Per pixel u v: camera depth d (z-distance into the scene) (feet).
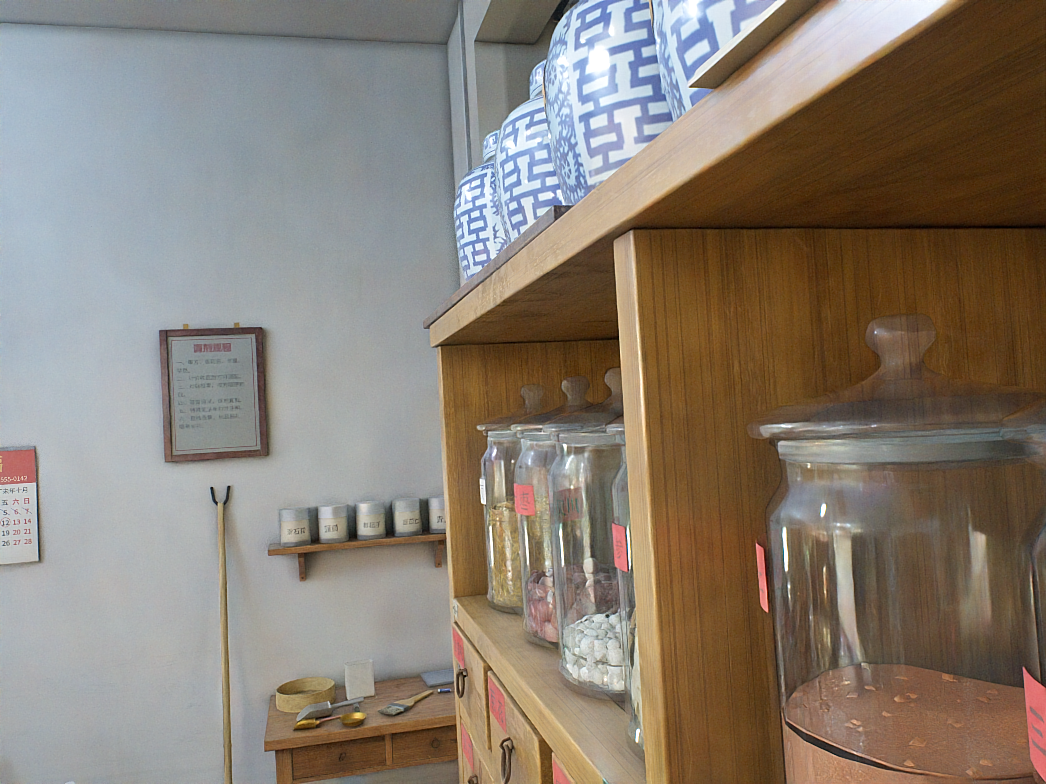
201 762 9.786
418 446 10.549
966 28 0.648
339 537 9.867
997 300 1.451
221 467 9.986
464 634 2.955
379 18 10.057
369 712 9.194
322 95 10.467
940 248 1.428
